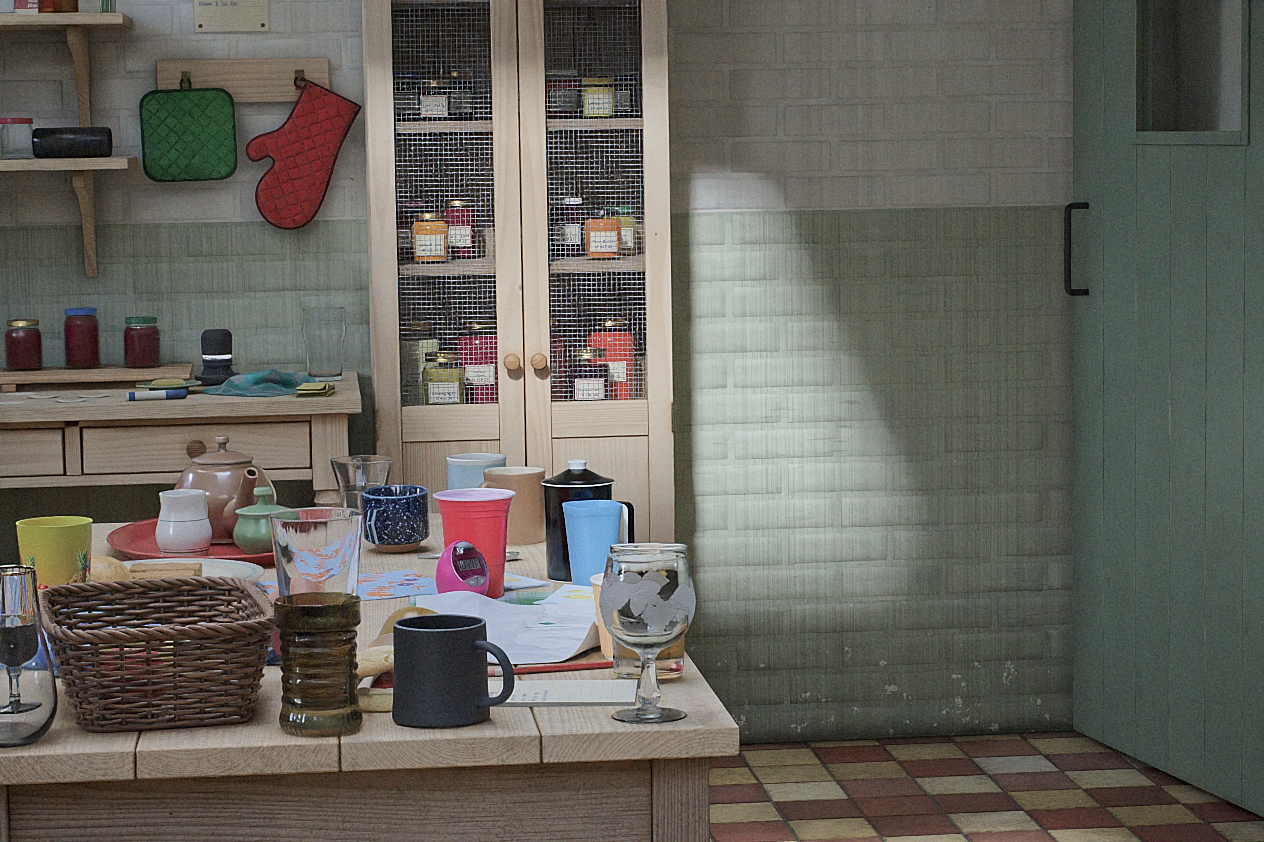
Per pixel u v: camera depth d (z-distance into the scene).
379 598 3.330
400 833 2.614
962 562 6.164
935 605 6.165
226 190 5.915
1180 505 5.647
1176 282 5.621
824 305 6.073
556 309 5.681
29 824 2.577
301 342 5.964
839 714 6.169
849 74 6.029
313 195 5.878
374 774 2.605
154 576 3.351
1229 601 5.470
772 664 6.140
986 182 6.084
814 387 6.091
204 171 5.858
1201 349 5.534
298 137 5.860
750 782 5.796
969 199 6.083
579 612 3.199
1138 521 5.829
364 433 5.997
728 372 6.068
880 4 6.021
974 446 6.139
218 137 5.852
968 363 6.120
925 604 6.162
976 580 6.170
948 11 6.038
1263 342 5.298
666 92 5.650
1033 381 6.141
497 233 5.643
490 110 5.626
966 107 6.063
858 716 6.172
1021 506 6.163
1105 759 5.946
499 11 5.600
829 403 6.096
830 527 6.126
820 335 6.079
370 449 6.002
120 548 3.636
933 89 6.051
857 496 6.125
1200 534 5.572
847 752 6.054
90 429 5.349
